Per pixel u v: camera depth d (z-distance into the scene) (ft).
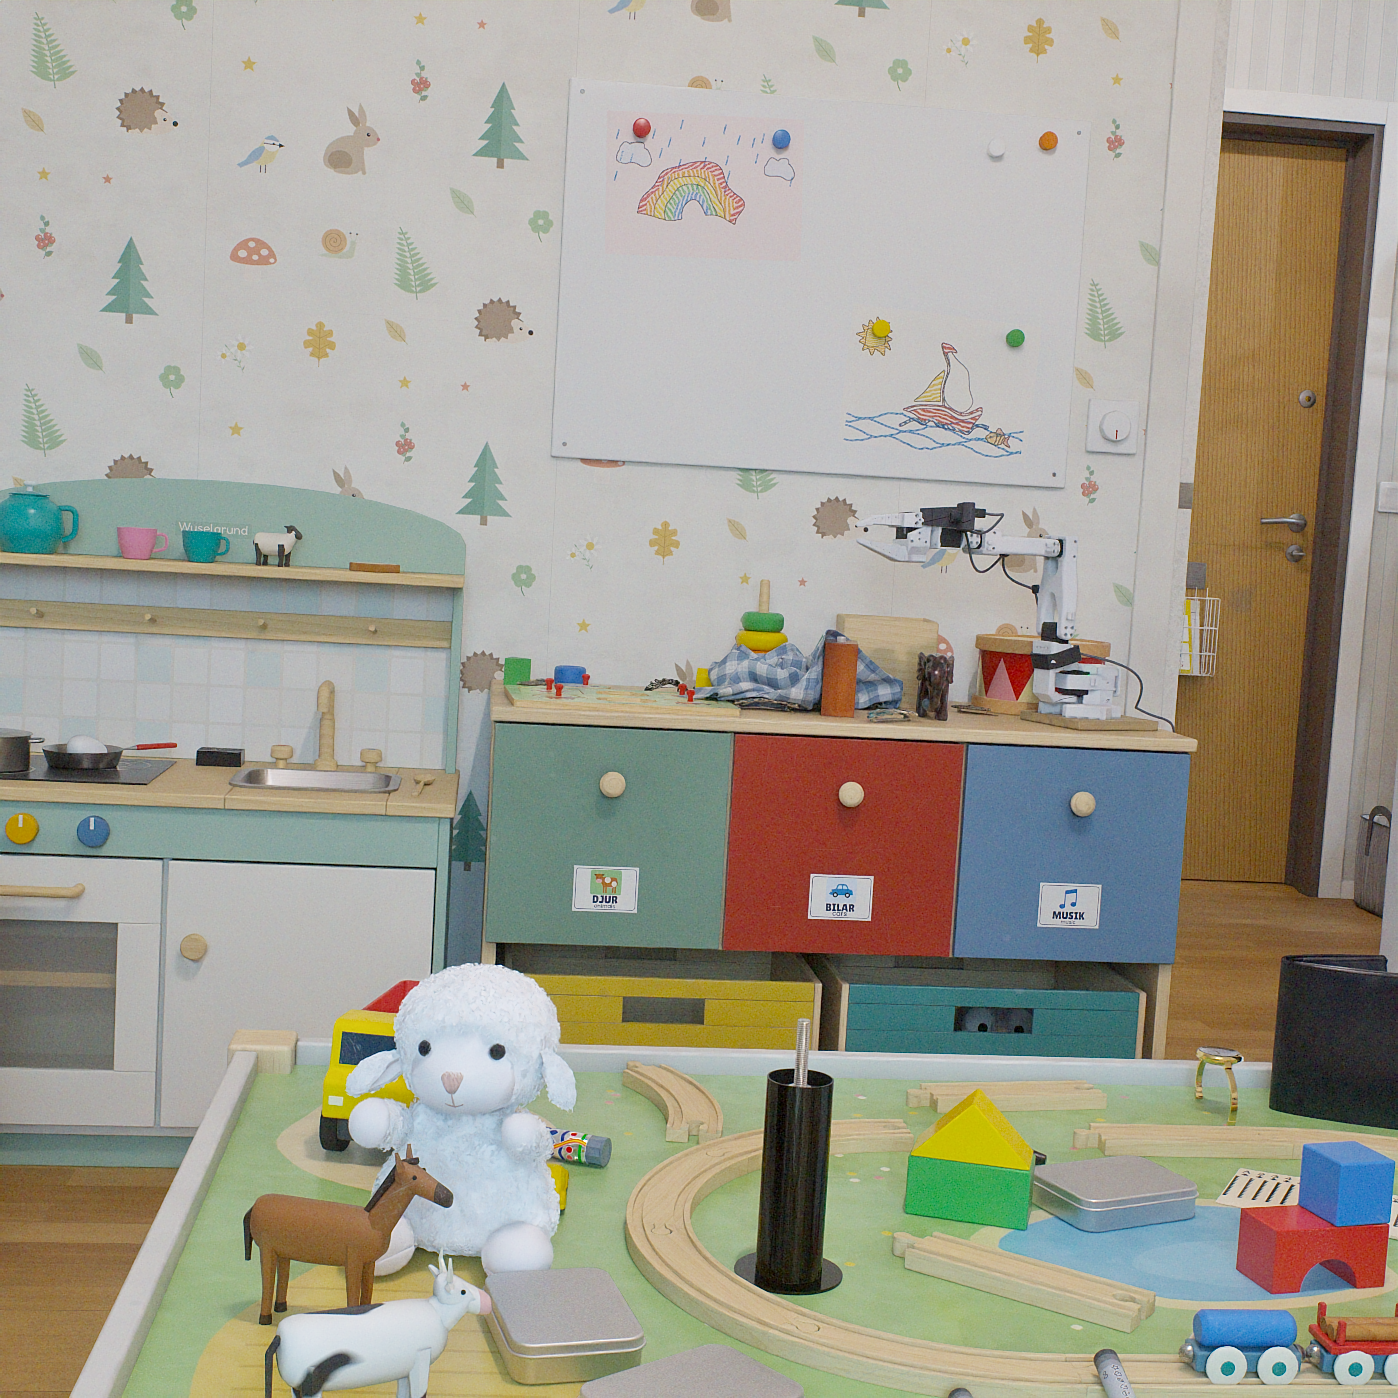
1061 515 9.753
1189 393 9.764
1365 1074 4.930
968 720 8.682
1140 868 8.432
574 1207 4.031
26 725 9.184
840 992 8.427
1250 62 16.342
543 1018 3.657
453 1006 3.608
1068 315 9.620
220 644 9.250
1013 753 8.318
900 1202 4.176
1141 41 9.570
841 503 9.621
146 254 9.136
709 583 9.585
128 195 9.102
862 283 9.489
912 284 9.518
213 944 8.273
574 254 9.320
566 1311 3.318
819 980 8.945
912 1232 3.998
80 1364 6.496
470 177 9.270
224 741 9.295
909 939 8.345
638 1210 3.952
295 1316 2.933
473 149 9.259
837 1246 3.894
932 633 9.116
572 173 9.283
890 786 8.271
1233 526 17.173
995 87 9.511
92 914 8.203
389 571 9.045
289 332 9.243
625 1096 4.840
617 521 9.505
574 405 9.389
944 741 8.570
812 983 8.383
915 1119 4.786
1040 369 9.630
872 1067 5.126
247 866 8.257
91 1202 7.996
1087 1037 8.544
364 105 9.183
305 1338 2.898
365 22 9.147
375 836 8.306
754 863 8.236
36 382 9.135
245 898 8.269
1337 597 16.878
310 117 9.160
